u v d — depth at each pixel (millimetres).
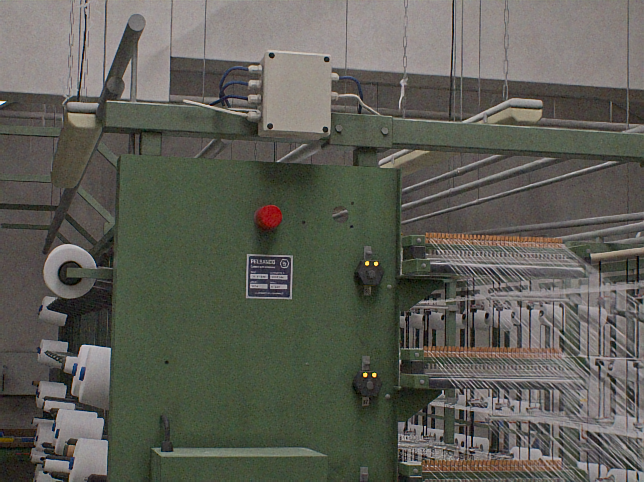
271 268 3065
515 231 7917
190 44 7028
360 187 3132
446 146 3194
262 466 2816
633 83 7640
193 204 3033
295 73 3010
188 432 2993
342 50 7229
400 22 7322
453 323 7428
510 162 13976
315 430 3064
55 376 10065
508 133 3233
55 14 6867
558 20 7554
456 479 2981
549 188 14062
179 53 7010
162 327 2996
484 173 13896
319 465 2846
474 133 3212
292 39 7165
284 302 3068
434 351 3019
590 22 7602
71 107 3772
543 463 3062
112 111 3003
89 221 12868
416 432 9196
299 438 3053
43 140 12818
